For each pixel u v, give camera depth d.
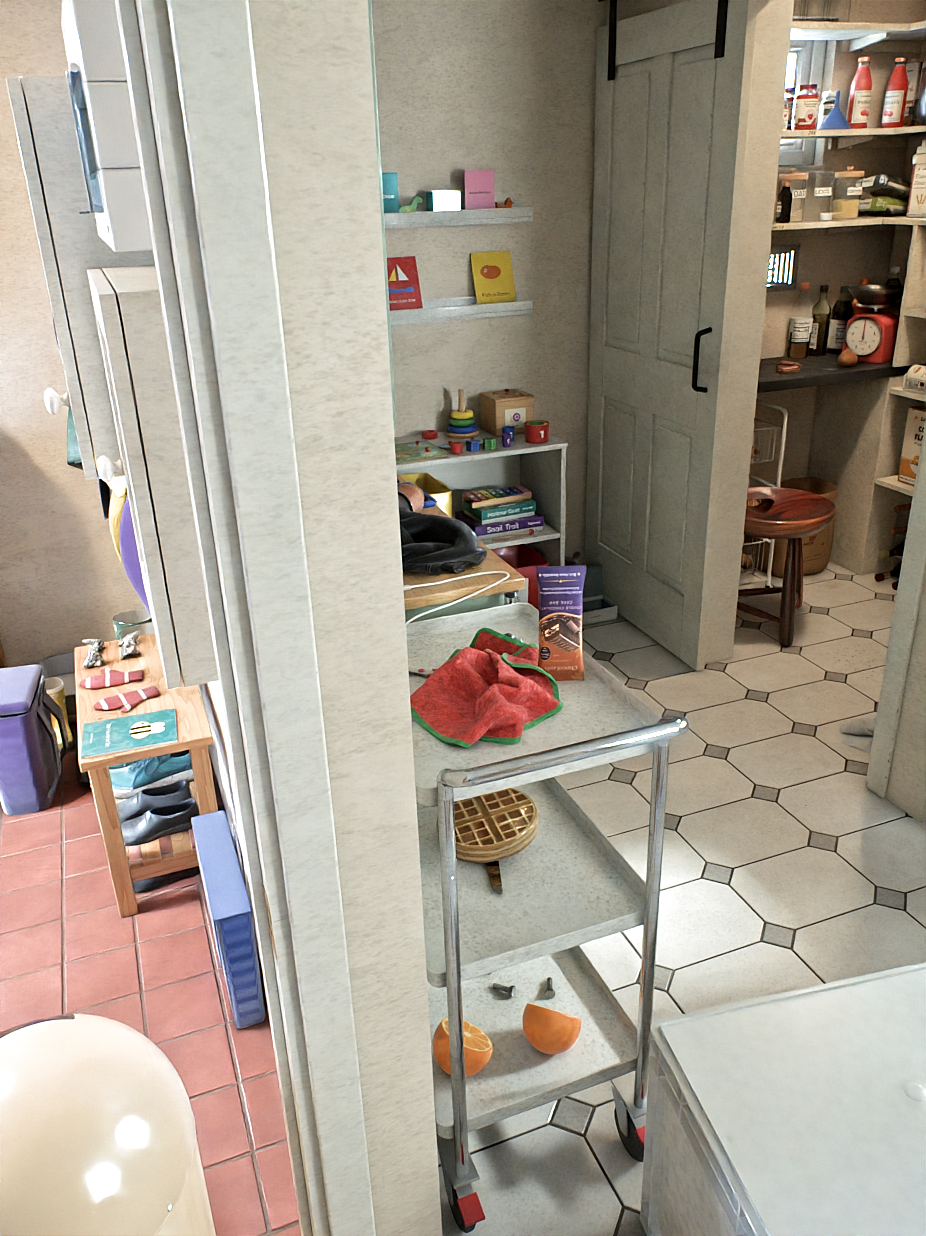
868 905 2.248
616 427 3.537
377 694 1.028
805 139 3.717
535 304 3.516
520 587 1.812
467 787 1.264
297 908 1.077
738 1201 1.178
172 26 0.732
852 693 3.151
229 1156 1.713
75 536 3.234
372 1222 1.318
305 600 0.943
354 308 0.870
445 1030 1.589
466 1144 1.495
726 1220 1.257
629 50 3.045
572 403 3.718
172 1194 1.134
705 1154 1.297
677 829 2.526
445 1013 1.735
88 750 2.104
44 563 3.230
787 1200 1.174
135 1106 1.122
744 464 3.110
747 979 2.050
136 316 1.055
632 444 3.454
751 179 2.749
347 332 0.875
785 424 3.685
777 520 3.528
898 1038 1.387
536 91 3.240
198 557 1.179
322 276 0.850
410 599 1.738
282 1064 1.222
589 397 3.680
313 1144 1.242
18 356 2.975
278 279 0.837
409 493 2.086
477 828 1.646
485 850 1.596
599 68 3.223
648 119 3.033
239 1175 1.680
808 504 3.545
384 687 1.028
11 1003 2.053
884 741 2.573
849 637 3.528
